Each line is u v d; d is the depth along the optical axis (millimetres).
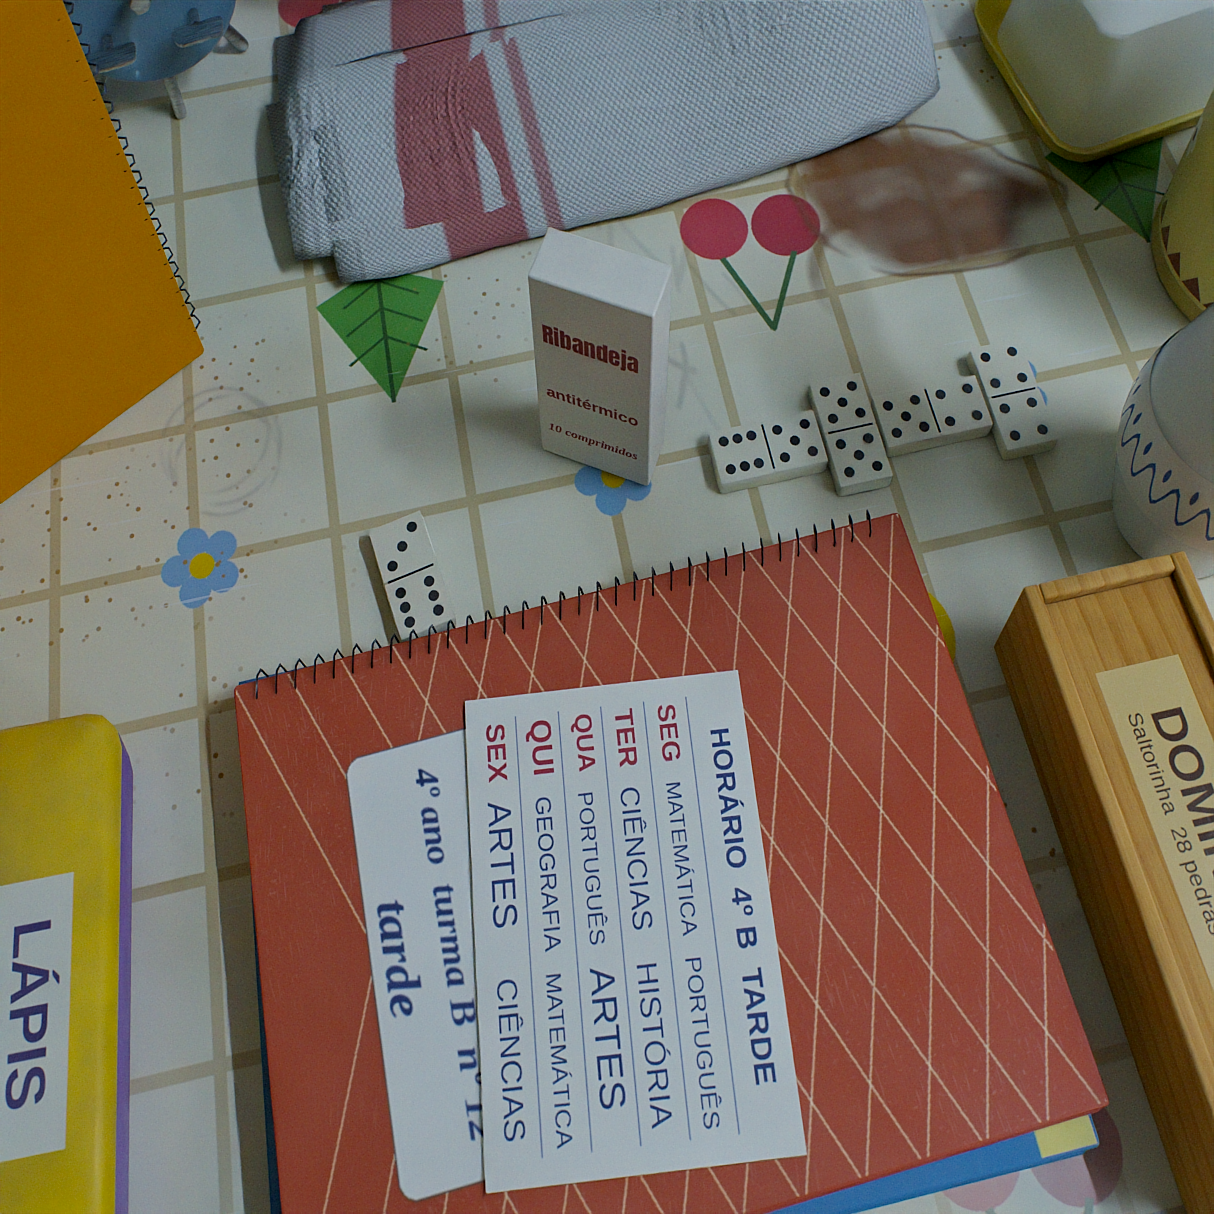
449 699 464
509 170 582
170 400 551
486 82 595
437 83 594
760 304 561
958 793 442
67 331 500
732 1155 394
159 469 536
